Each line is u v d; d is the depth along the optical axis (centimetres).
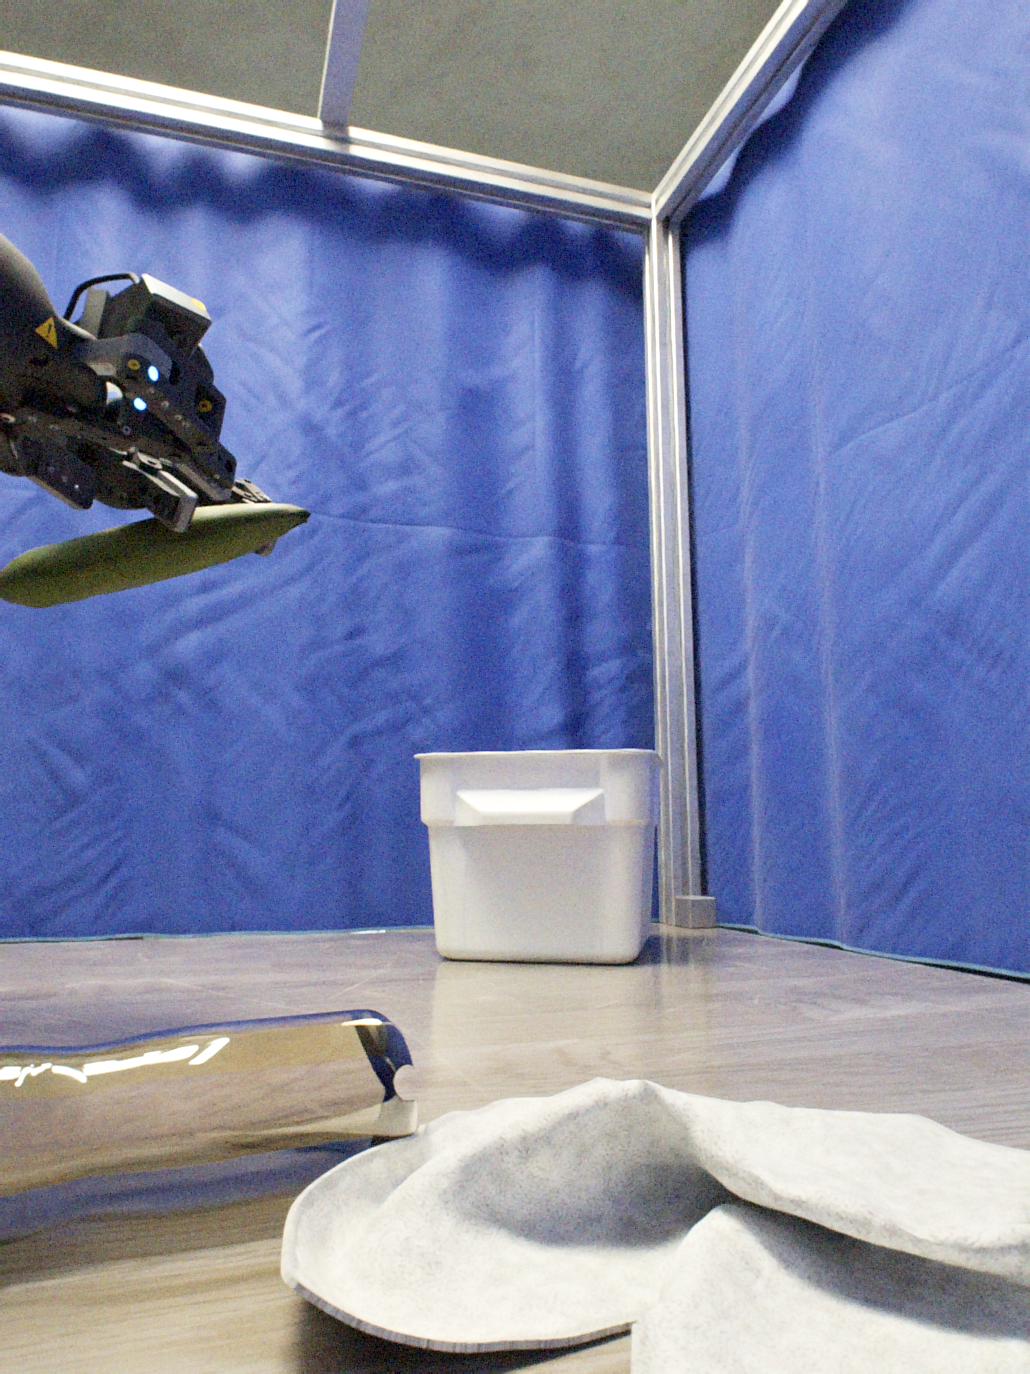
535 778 82.7
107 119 111.1
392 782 113.4
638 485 130.3
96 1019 57.1
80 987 69.1
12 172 110.3
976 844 77.5
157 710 107.0
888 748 86.1
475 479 122.3
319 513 114.4
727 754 116.5
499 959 82.4
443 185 123.3
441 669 116.4
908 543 86.1
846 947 90.8
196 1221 27.2
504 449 125.1
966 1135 34.8
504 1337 20.0
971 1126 35.8
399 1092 40.9
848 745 91.4
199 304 58.7
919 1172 30.4
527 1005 61.8
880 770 86.8
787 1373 19.1
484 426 124.3
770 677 105.4
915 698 84.2
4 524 104.5
